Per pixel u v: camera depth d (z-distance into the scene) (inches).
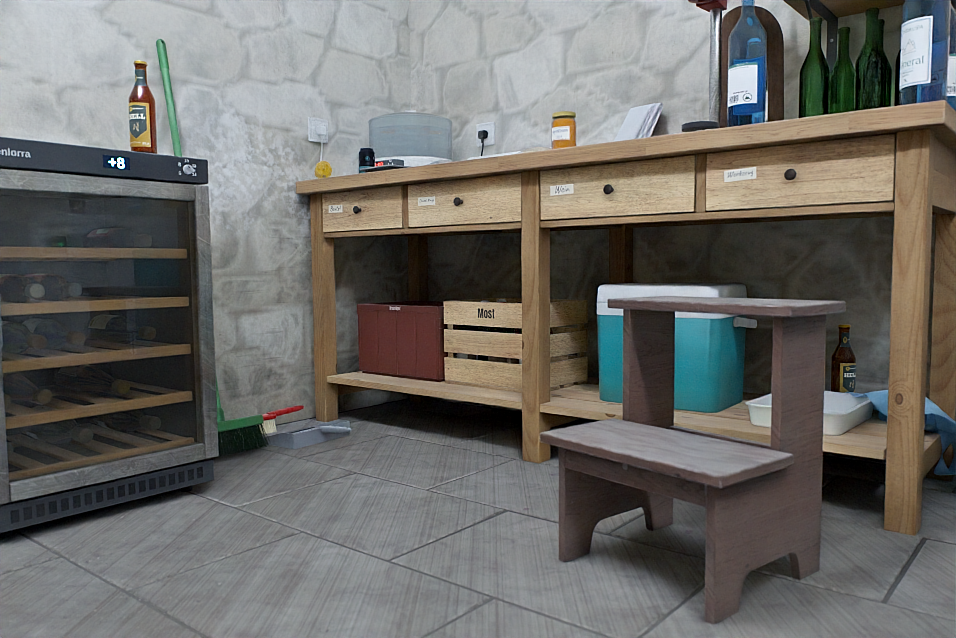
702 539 61.67
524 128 112.09
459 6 118.68
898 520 62.57
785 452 51.26
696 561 57.19
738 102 68.22
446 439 98.21
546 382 86.07
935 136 63.42
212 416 75.03
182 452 72.72
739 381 84.17
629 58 100.67
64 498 64.95
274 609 49.86
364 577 54.85
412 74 125.50
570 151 78.46
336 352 110.30
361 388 114.86
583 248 107.29
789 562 56.77
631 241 100.20
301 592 52.40
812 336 52.68
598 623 47.59
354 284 118.38
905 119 58.99
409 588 52.89
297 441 93.78
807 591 51.77
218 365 100.94
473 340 97.37
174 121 91.15
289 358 109.68
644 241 100.93
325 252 107.97
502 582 53.87
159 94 92.99
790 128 64.47
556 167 81.27
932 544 60.33
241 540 62.49
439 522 66.42
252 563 57.67
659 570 55.61
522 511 69.28
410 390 98.19
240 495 74.83
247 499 73.51
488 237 117.62
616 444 53.02
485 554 59.10
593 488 58.72
